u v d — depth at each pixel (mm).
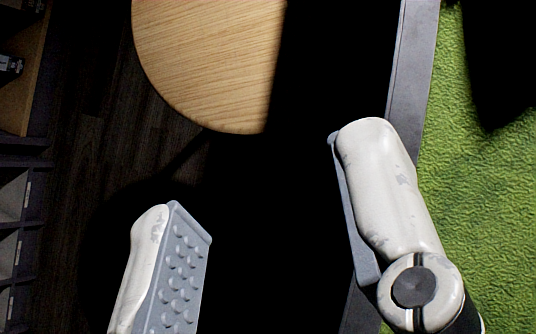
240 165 1198
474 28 169
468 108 166
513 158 154
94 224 1426
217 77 507
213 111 503
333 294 1015
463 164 164
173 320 88
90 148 1483
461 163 164
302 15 466
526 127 153
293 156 1127
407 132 176
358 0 437
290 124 460
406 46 181
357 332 172
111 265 1366
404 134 176
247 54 492
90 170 1468
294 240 1089
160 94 548
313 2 462
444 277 55
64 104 1578
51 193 1548
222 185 1216
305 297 1048
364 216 71
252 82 484
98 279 1384
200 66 521
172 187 1296
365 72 440
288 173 1126
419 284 56
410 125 176
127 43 1468
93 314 1374
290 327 1053
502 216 153
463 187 162
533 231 146
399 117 179
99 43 1534
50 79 1591
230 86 497
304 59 458
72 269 1447
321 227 1060
